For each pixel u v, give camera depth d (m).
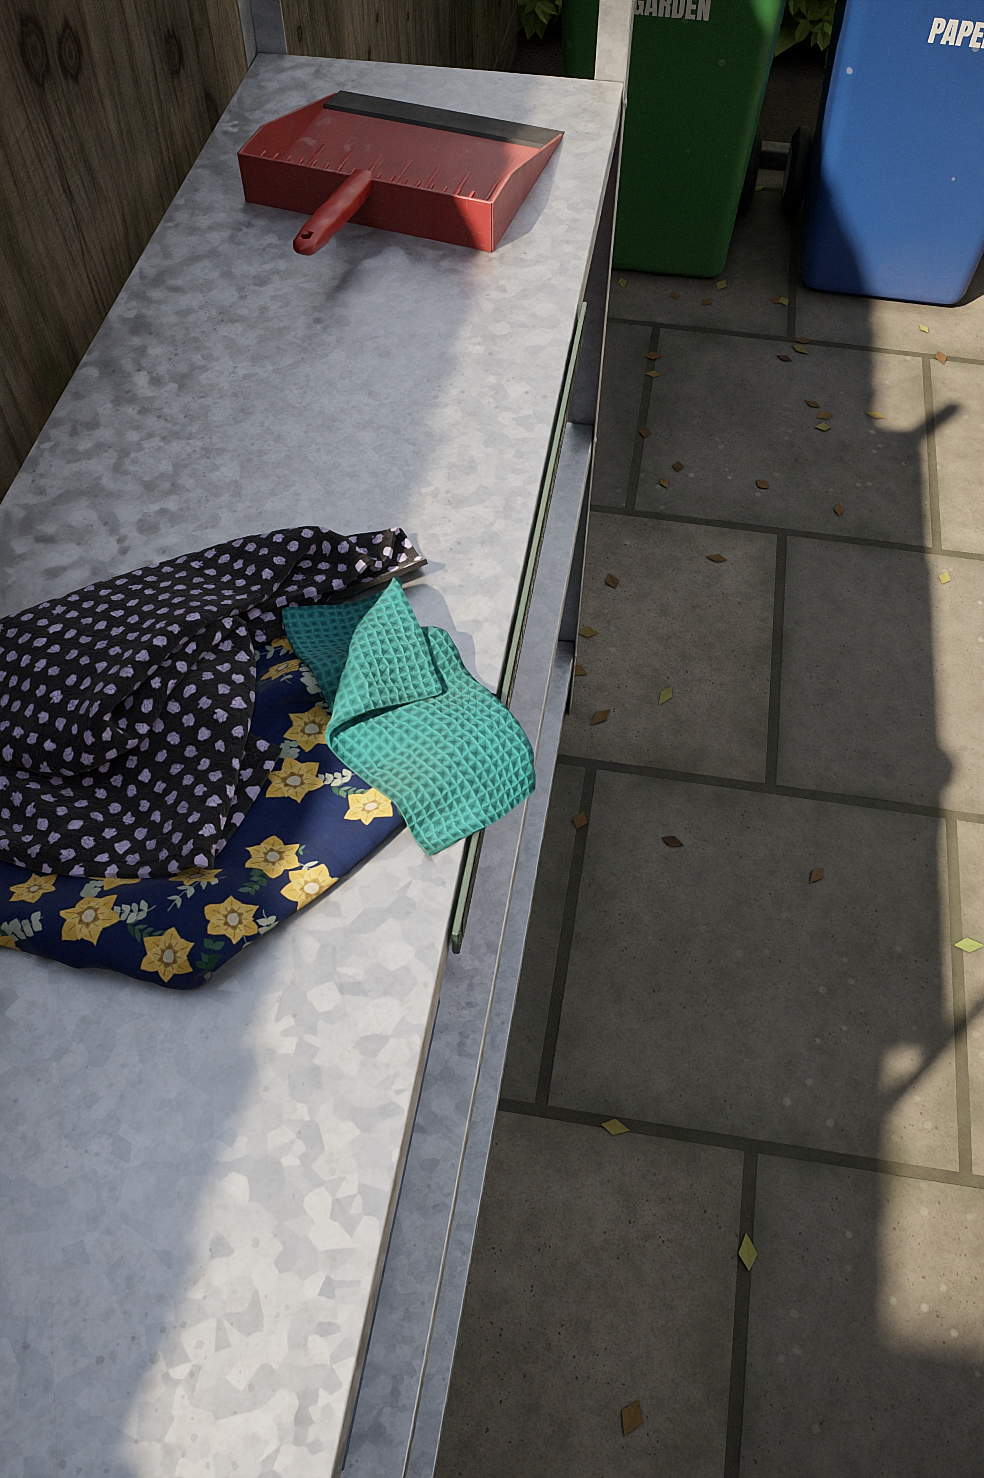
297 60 1.271
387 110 1.202
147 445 0.933
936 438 2.520
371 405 0.959
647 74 2.402
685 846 1.972
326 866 0.711
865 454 2.491
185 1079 0.653
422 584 0.853
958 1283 1.595
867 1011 1.812
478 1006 1.163
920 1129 1.712
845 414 2.560
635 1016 1.807
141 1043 0.665
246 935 0.679
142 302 1.035
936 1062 1.767
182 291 1.043
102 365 0.988
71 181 1.048
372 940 0.700
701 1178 1.674
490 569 0.861
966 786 2.036
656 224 2.696
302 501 0.899
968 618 2.244
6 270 0.973
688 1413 1.509
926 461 2.481
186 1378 0.571
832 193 2.557
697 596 2.272
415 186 1.050
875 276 2.713
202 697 0.752
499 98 1.226
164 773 0.743
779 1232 1.634
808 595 2.274
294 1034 0.668
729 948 1.870
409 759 0.750
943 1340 1.556
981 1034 1.791
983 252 2.637
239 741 0.742
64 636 0.773
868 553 2.335
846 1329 1.564
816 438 2.518
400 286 1.046
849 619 2.241
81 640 0.768
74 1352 0.577
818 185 2.573
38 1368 0.572
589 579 2.295
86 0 1.022
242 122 1.200
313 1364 0.575
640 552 2.334
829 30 3.234
